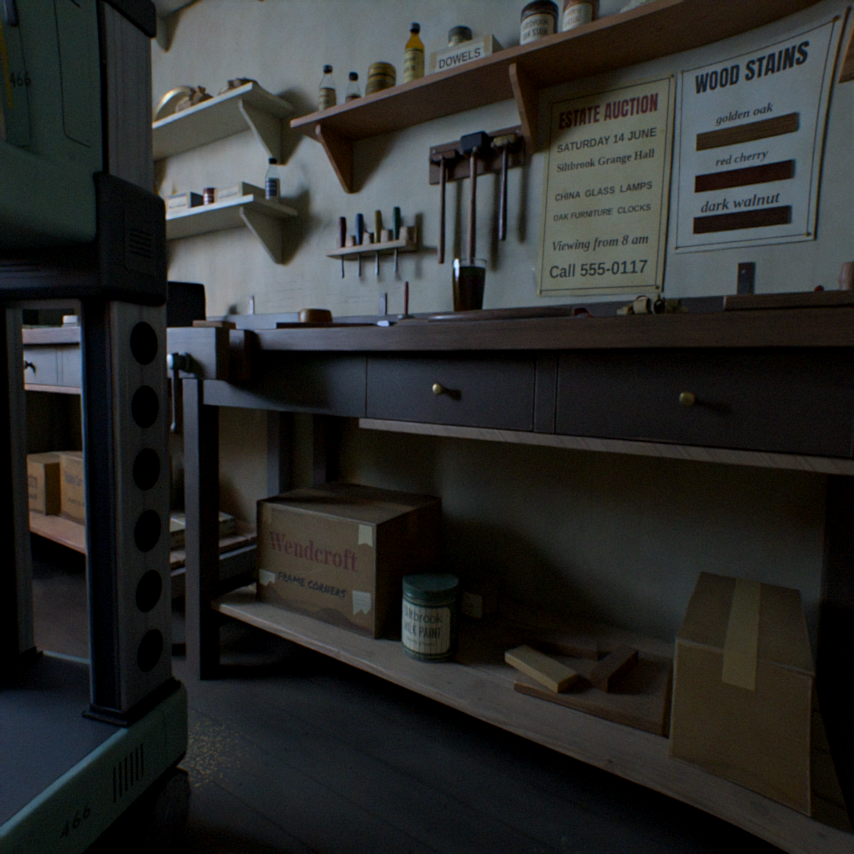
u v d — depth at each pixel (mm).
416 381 1138
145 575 974
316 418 2016
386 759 1296
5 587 1085
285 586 1552
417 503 1595
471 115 1700
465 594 1510
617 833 1096
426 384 1125
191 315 1933
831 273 1227
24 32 760
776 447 794
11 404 1084
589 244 1516
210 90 2384
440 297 1795
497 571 1731
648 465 1465
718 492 1376
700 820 1135
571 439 961
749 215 1300
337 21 1974
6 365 1070
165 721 997
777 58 1262
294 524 1521
